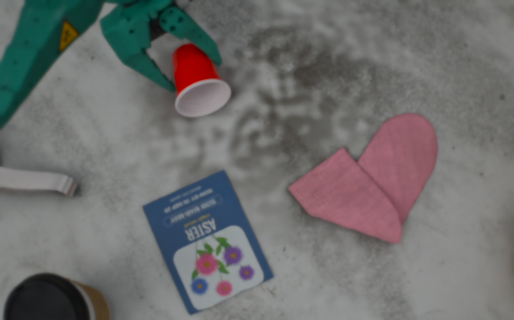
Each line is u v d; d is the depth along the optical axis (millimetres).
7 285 370
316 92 427
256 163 407
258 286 378
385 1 459
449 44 447
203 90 421
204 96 419
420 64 439
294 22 447
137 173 402
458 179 408
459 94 432
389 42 445
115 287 374
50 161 402
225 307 373
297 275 381
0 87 150
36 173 376
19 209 389
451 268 385
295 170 406
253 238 387
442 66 440
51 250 381
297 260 385
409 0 460
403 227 394
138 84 425
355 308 375
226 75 429
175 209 391
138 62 368
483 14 461
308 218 395
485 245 391
